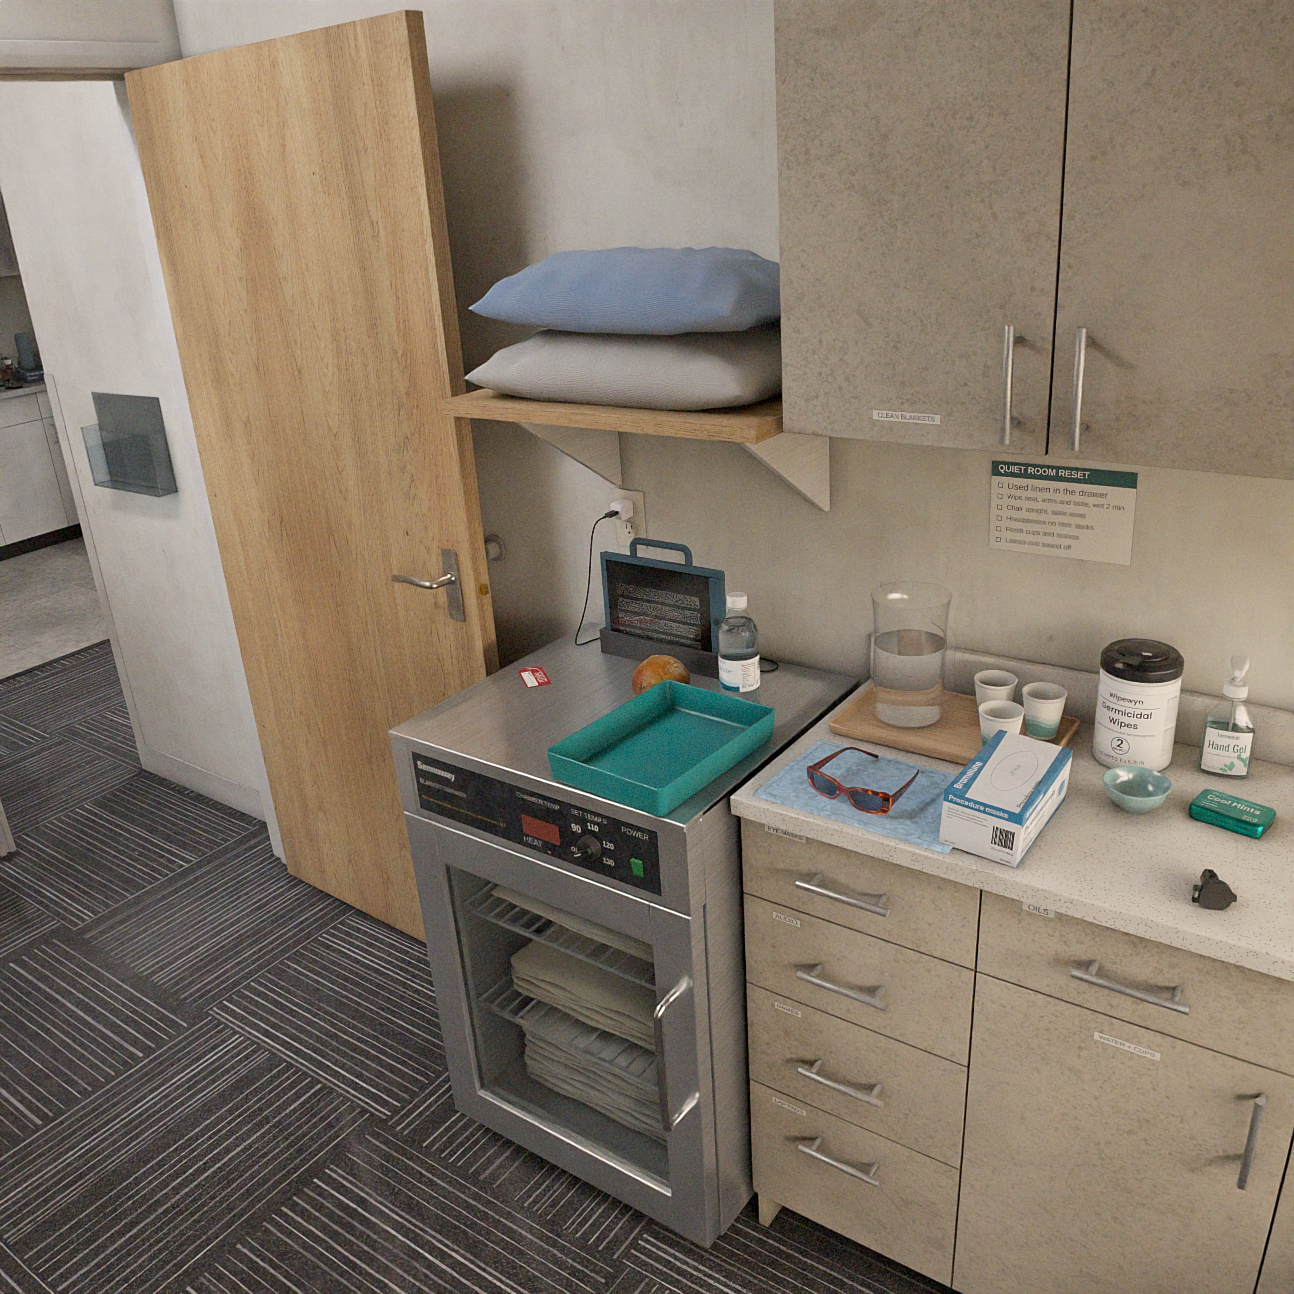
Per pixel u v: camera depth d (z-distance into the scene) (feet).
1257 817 4.807
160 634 11.271
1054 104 4.055
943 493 5.938
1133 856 4.733
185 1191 7.088
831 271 4.783
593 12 6.131
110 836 11.210
